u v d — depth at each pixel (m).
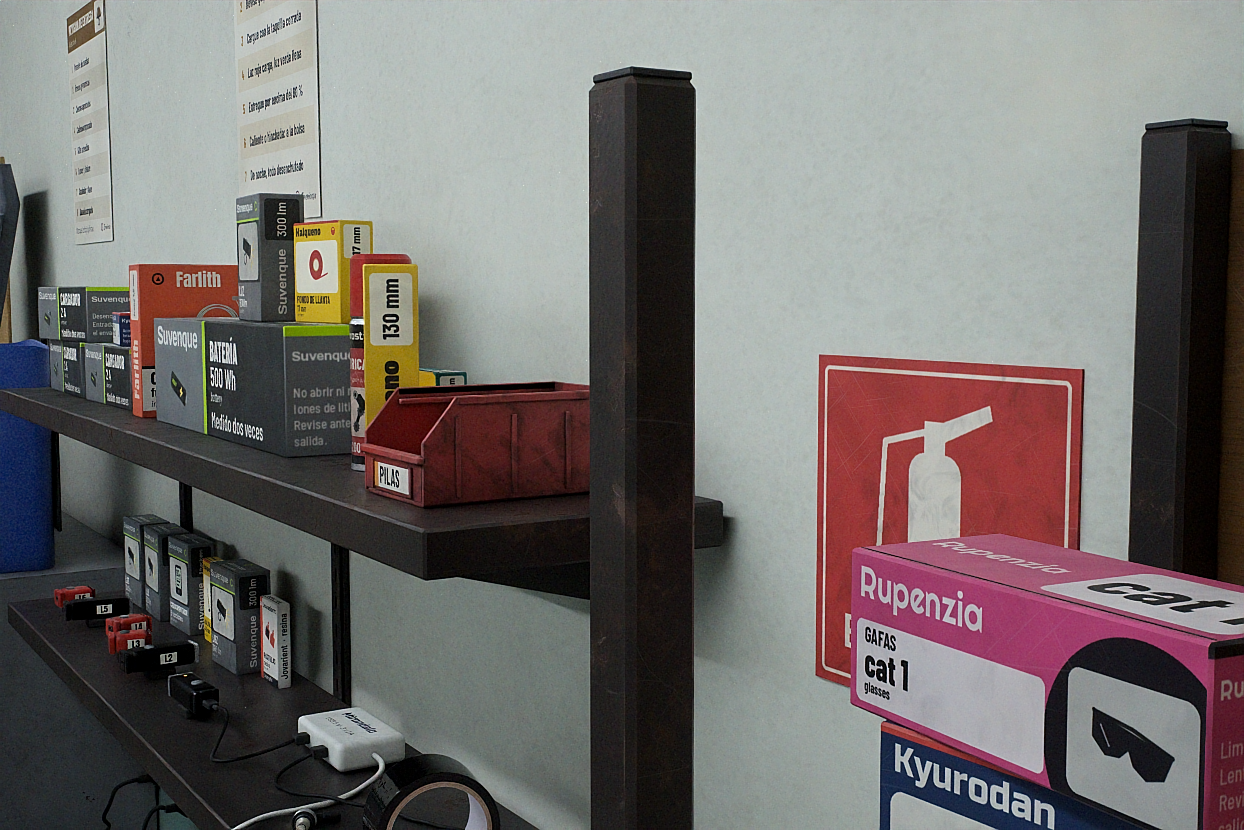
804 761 0.964
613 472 0.515
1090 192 0.744
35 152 3.048
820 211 0.924
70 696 2.337
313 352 1.270
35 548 2.325
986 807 0.504
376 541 0.950
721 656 1.039
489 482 0.994
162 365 1.594
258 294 1.423
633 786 0.518
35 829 2.324
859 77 0.887
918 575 0.524
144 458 1.451
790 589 0.968
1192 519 0.674
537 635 1.273
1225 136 0.665
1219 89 0.679
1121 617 0.442
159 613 2.042
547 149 1.218
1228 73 0.675
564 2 1.182
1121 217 0.729
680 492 0.518
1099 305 0.743
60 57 2.797
